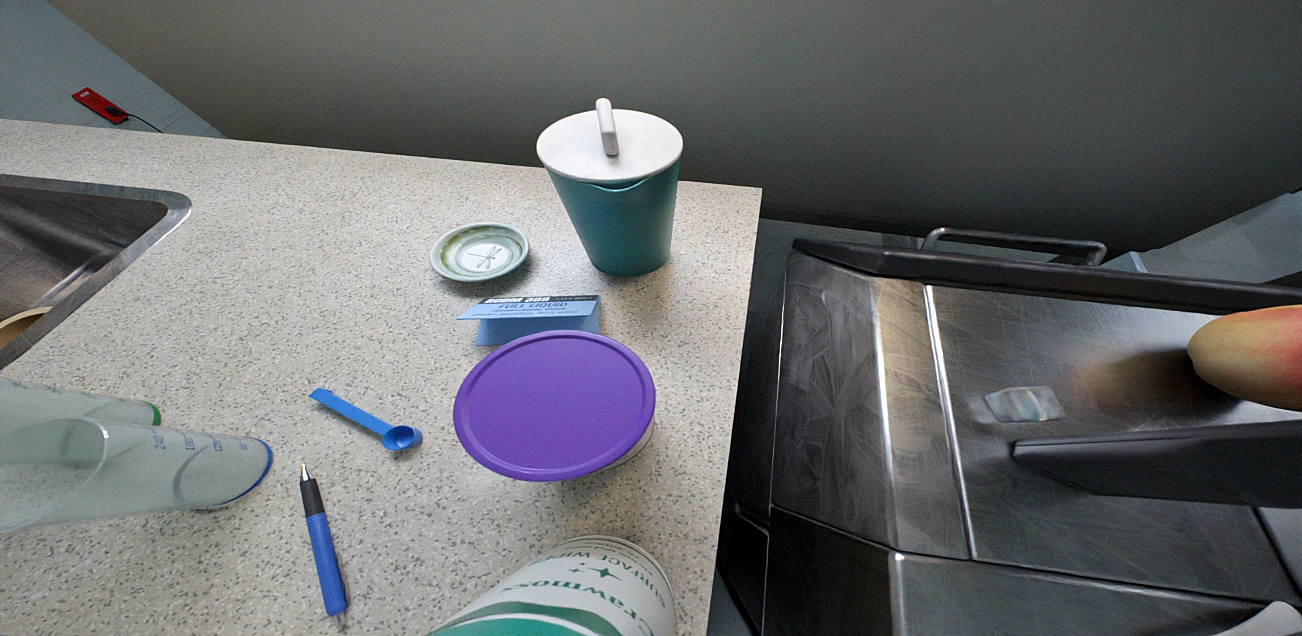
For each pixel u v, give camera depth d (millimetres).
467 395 205
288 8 485
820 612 262
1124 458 168
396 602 255
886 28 398
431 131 647
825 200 646
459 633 112
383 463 300
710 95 501
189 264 400
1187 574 194
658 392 332
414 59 524
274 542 272
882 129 506
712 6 405
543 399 205
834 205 654
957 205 608
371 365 343
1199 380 248
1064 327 268
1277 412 238
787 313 536
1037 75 416
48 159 485
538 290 386
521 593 147
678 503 287
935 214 635
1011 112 458
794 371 443
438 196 456
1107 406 239
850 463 262
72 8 537
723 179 640
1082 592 190
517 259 392
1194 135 448
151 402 324
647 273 399
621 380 211
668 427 316
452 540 274
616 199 265
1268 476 140
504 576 263
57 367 340
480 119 604
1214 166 479
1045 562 196
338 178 471
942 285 317
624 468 299
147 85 1467
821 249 449
